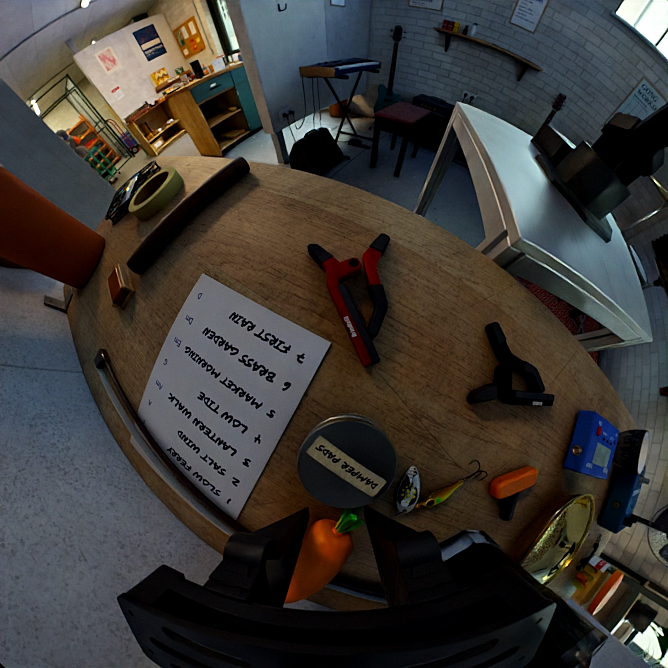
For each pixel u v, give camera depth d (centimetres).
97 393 13.2
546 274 13.8
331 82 94.7
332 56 70.4
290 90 80.0
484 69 52.9
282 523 8.0
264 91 68.7
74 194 31.1
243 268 15.5
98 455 9.0
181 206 15.4
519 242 12.1
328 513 11.0
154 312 15.0
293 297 14.7
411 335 13.8
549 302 101.4
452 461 11.6
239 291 15.0
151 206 17.3
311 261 15.4
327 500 9.4
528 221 12.0
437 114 103.8
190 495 10.8
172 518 10.1
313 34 45.4
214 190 16.8
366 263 14.1
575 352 12.7
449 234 15.8
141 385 13.4
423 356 13.4
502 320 13.8
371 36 62.9
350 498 9.4
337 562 7.1
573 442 9.8
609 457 6.9
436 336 13.7
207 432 12.5
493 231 15.7
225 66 74.0
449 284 14.7
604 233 11.5
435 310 14.2
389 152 138.9
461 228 116.2
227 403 13.0
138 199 18.0
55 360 10.3
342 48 66.6
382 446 10.1
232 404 13.0
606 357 81.8
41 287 12.2
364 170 131.4
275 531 7.0
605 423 8.1
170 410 12.9
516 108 67.9
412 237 15.7
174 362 13.8
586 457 7.7
